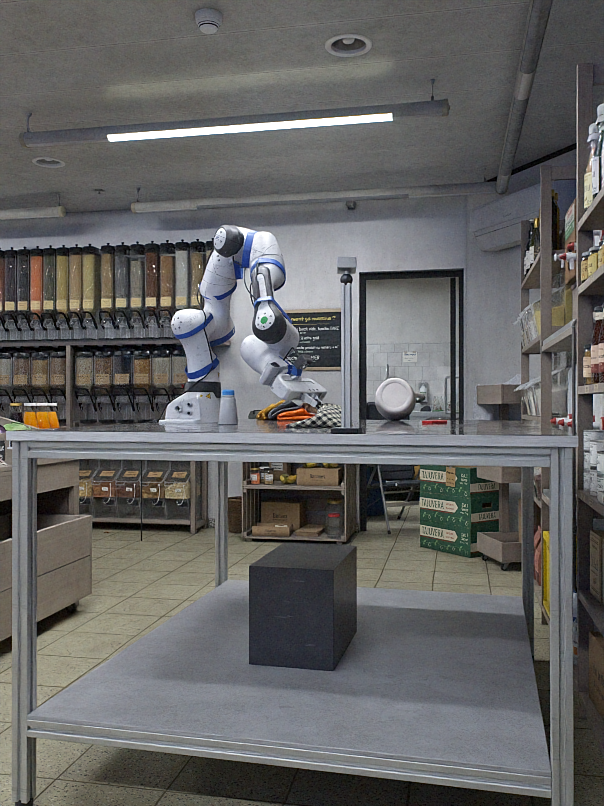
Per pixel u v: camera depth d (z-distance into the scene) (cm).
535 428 198.5
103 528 602.7
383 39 331.9
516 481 445.9
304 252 591.7
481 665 217.9
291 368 226.0
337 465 546.7
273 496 596.2
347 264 167.1
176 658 224.1
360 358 591.4
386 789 194.5
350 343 167.6
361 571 446.8
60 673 278.4
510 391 445.4
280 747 168.9
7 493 313.0
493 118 423.7
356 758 164.8
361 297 591.3
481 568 454.8
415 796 191.0
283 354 230.9
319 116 381.0
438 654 227.5
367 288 832.5
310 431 178.1
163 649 232.4
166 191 567.8
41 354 604.2
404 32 325.7
